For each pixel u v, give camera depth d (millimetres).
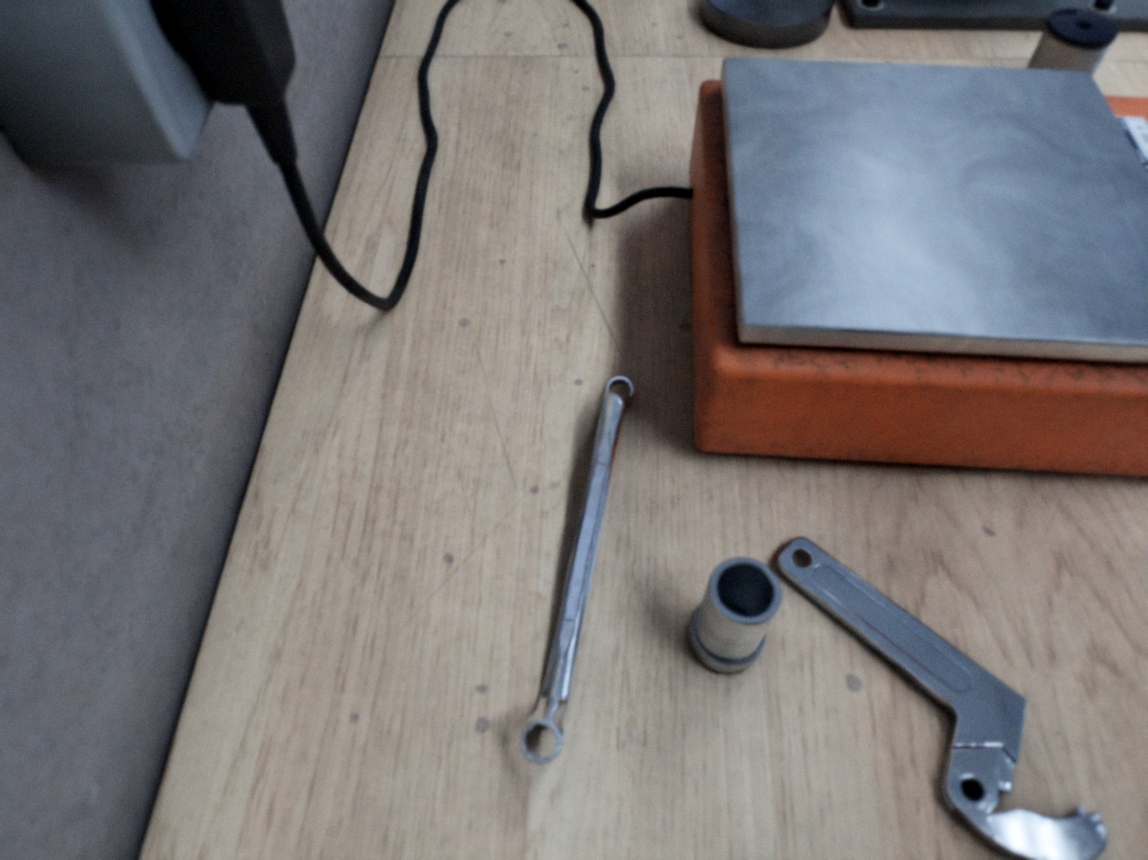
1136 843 286
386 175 519
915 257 334
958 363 323
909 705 317
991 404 327
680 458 387
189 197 330
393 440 396
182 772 306
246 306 388
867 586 340
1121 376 318
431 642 335
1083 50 522
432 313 446
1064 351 312
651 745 310
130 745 290
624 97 566
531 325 439
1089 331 309
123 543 286
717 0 606
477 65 594
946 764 301
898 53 596
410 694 323
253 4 217
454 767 306
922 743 308
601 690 323
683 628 337
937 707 316
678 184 509
